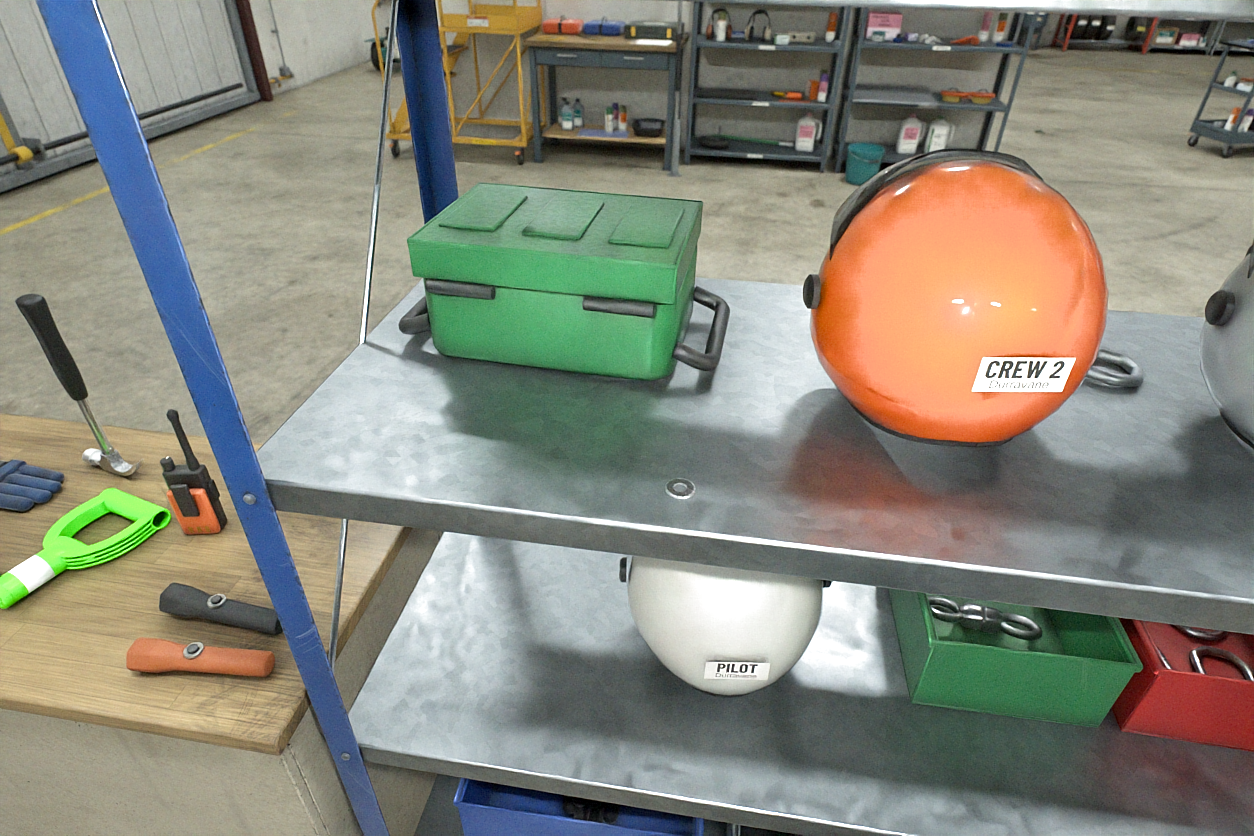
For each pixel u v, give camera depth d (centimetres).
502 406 71.2
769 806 79.0
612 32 569.0
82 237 452.4
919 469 64.0
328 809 100.9
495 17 535.0
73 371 112.0
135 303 378.7
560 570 106.9
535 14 574.5
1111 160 636.5
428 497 60.0
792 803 79.3
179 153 608.9
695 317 87.5
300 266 421.1
